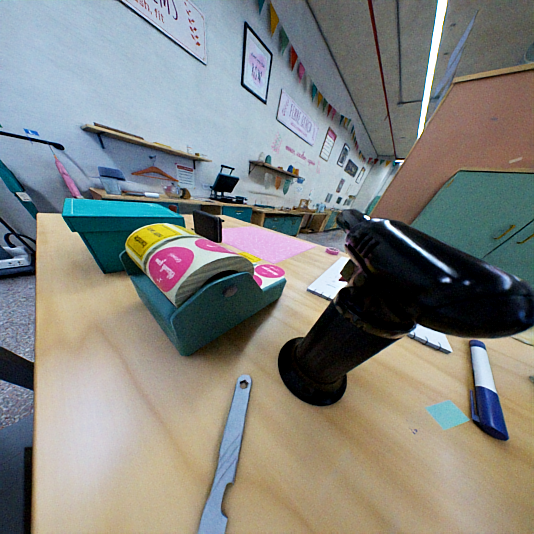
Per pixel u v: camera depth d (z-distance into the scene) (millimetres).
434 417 120
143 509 70
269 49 1769
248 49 1632
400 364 159
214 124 1797
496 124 990
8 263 1117
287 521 73
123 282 211
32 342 792
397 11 1716
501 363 180
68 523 65
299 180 3056
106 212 199
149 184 1685
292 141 2747
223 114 1805
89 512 68
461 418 122
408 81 2591
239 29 1511
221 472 80
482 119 1013
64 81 1060
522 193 794
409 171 1305
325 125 3114
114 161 1418
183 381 117
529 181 771
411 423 115
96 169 1370
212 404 107
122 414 97
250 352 146
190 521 69
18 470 330
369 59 2325
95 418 93
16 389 626
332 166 4196
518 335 225
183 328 101
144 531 66
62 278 200
